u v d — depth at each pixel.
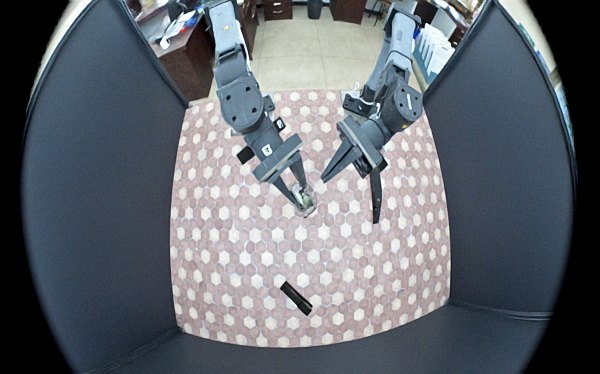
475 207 0.447
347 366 0.372
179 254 0.582
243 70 0.262
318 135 0.695
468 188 0.490
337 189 0.647
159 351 0.317
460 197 0.539
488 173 0.375
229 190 0.643
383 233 0.610
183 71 1.354
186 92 1.634
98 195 0.249
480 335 0.208
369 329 0.526
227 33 0.266
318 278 0.576
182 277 0.561
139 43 0.323
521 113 0.174
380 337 0.486
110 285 0.241
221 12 0.270
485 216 0.389
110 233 0.285
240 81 0.210
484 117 0.361
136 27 0.266
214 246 0.595
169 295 0.516
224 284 0.565
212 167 0.663
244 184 0.648
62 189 0.114
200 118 0.716
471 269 0.430
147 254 0.441
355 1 1.766
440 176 0.664
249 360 0.419
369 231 0.613
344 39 2.049
